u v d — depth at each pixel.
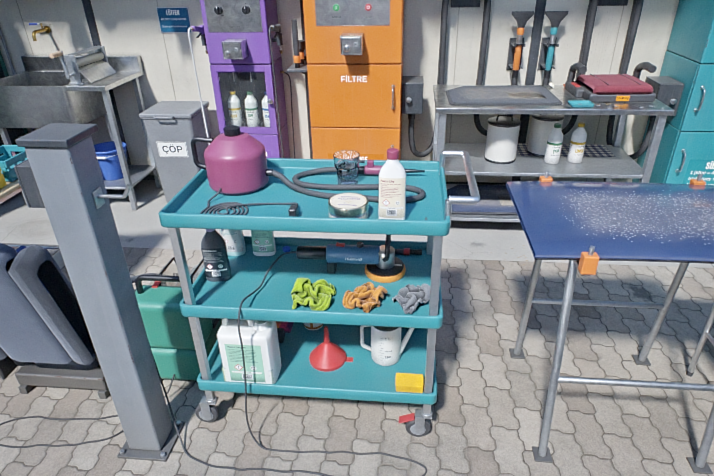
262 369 1.788
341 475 1.739
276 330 1.820
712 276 2.745
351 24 2.894
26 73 3.635
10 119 3.326
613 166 3.026
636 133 3.483
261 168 1.679
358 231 1.454
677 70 3.060
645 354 2.152
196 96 3.663
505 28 3.247
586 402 1.999
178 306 1.903
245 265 1.927
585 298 2.593
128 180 3.487
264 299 1.734
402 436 1.874
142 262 2.980
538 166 3.048
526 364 2.188
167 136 3.409
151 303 1.918
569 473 1.729
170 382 2.134
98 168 1.401
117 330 1.555
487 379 2.116
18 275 1.589
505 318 2.464
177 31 3.452
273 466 1.774
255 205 1.612
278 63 3.390
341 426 1.919
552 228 1.533
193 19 3.408
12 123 3.339
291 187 1.693
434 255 1.487
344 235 3.221
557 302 2.032
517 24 3.143
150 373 1.726
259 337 1.727
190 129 3.371
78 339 1.821
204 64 3.546
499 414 1.955
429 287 1.675
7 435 1.911
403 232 1.441
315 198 1.650
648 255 1.384
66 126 1.357
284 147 3.624
